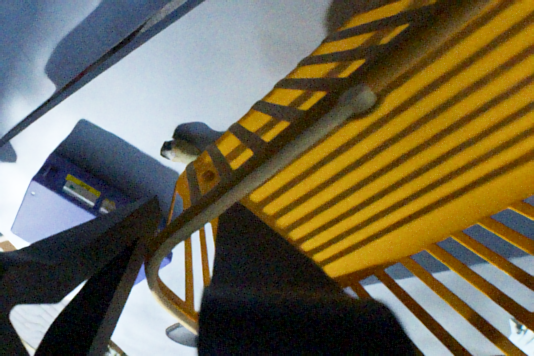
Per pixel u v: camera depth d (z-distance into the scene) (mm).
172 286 320
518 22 86
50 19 310
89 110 215
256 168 67
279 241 56
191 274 106
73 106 218
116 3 274
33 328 2224
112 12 281
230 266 52
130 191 252
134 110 201
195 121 188
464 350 97
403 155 115
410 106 106
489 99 98
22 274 62
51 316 1906
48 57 341
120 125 213
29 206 256
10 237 390
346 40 102
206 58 160
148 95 189
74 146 244
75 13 295
